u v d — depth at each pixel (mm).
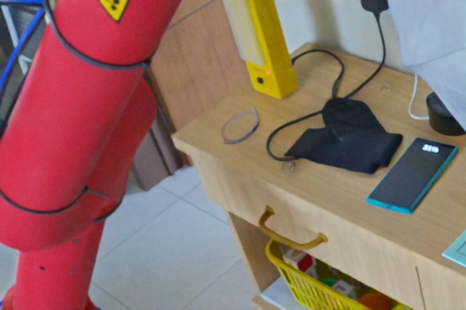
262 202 1385
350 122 1371
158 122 2661
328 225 1283
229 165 1331
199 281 2367
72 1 534
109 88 582
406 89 1438
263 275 1698
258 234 1647
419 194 1205
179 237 2524
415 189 1215
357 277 1328
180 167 2797
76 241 900
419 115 1374
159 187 2729
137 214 2632
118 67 565
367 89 1451
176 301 2314
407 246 1139
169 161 2735
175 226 2566
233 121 1421
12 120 626
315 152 1313
